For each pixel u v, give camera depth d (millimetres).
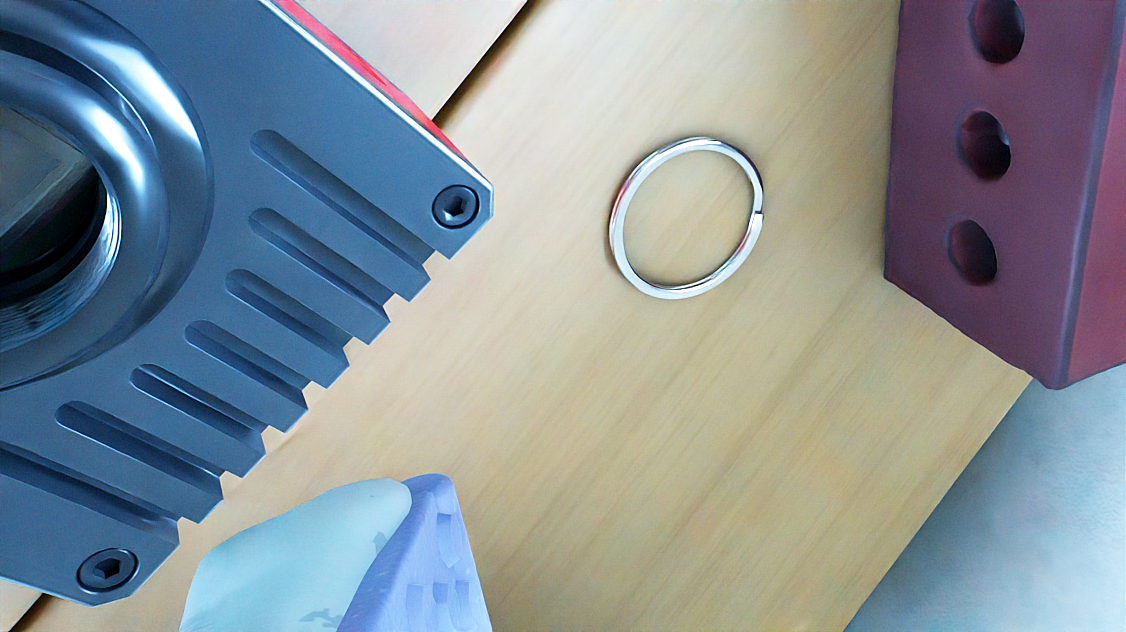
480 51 173
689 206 204
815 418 242
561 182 188
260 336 129
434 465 196
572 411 207
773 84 204
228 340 132
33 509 123
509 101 178
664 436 221
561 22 178
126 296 111
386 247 133
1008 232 198
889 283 239
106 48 109
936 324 252
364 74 132
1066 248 186
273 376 136
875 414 252
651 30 186
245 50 117
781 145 210
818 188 219
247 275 131
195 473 134
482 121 177
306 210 126
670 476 226
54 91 101
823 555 261
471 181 135
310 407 180
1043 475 291
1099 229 184
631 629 236
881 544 271
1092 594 268
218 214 122
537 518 212
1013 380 274
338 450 185
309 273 129
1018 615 277
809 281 227
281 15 118
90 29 108
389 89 145
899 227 226
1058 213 186
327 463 185
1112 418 288
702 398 223
